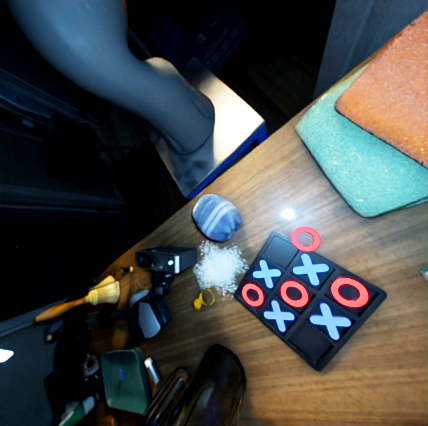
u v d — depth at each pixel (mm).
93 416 454
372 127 139
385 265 169
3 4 2192
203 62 1153
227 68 1261
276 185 232
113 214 1874
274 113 1044
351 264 183
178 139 501
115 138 2129
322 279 195
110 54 261
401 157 137
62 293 2435
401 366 159
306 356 196
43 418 721
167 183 1539
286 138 229
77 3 211
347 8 451
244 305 239
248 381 235
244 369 239
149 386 337
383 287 169
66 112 2070
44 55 246
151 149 1705
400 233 165
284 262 219
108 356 424
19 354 765
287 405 207
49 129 1302
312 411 193
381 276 170
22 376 739
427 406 149
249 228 249
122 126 2053
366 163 155
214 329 270
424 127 119
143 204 1717
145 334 284
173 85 377
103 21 237
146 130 707
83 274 2373
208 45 1123
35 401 729
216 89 520
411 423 153
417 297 156
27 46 1871
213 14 1115
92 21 228
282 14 1059
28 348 794
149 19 1885
